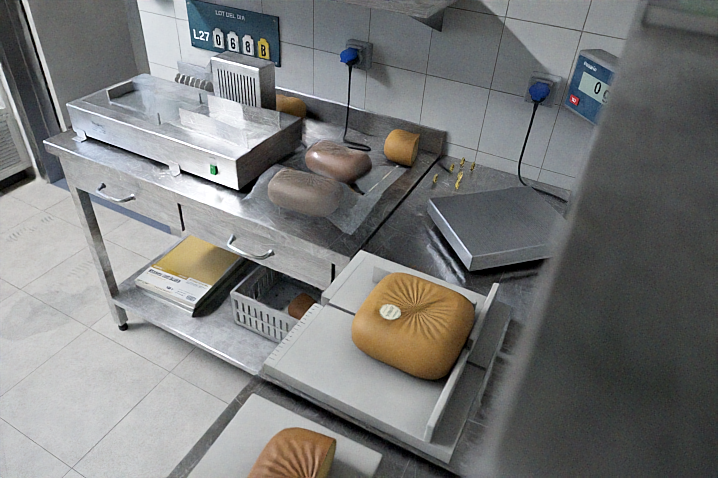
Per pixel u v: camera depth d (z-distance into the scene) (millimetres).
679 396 125
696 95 293
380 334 874
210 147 1395
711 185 210
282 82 1820
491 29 1397
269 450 731
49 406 1837
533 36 1356
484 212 1278
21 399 1853
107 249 2545
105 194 1550
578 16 1282
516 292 1156
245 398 900
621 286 156
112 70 3045
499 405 122
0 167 2794
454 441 801
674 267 165
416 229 1326
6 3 2439
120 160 1523
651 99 283
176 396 1902
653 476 108
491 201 1320
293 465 712
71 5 2690
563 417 119
